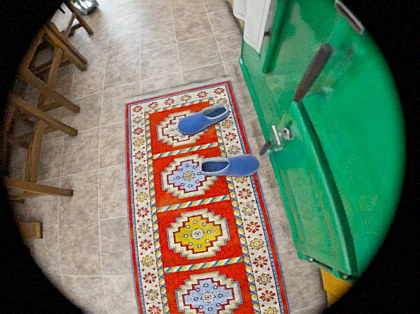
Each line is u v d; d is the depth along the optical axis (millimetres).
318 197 396
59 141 975
